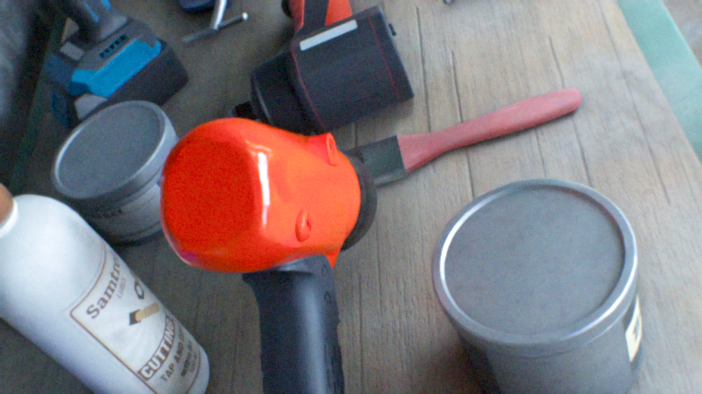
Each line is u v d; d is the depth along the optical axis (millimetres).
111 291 441
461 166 574
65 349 441
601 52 597
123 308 450
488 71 625
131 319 456
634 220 499
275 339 427
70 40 711
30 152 804
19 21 977
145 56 711
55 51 711
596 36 609
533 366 390
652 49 609
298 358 421
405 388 480
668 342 444
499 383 422
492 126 572
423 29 684
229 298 570
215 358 542
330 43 599
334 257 469
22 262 400
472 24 666
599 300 373
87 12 678
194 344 521
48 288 409
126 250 638
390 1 724
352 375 498
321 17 671
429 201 564
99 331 441
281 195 371
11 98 914
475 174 565
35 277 404
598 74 584
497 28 653
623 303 373
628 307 384
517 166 557
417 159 580
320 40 605
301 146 414
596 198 407
